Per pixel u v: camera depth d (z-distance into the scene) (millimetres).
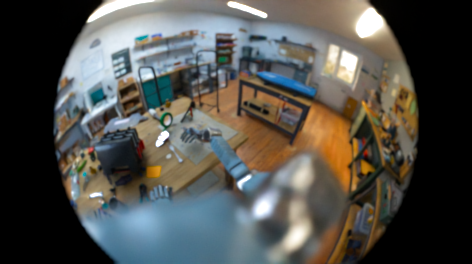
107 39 1050
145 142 763
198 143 803
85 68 893
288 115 2105
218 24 2950
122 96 1854
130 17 1173
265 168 1658
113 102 1484
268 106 2511
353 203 833
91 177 401
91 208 236
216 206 57
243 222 52
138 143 587
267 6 1818
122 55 1570
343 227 675
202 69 3476
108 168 408
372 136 1093
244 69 4687
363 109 1769
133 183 506
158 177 575
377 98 1409
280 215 68
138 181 525
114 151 422
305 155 113
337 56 2587
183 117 979
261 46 4105
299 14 1827
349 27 1164
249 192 109
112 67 1511
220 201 63
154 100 2235
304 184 89
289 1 1256
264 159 1780
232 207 62
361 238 410
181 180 586
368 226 484
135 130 597
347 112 2947
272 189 96
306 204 78
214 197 68
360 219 593
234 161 467
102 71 1335
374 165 1154
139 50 1847
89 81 1126
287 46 3449
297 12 1732
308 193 87
